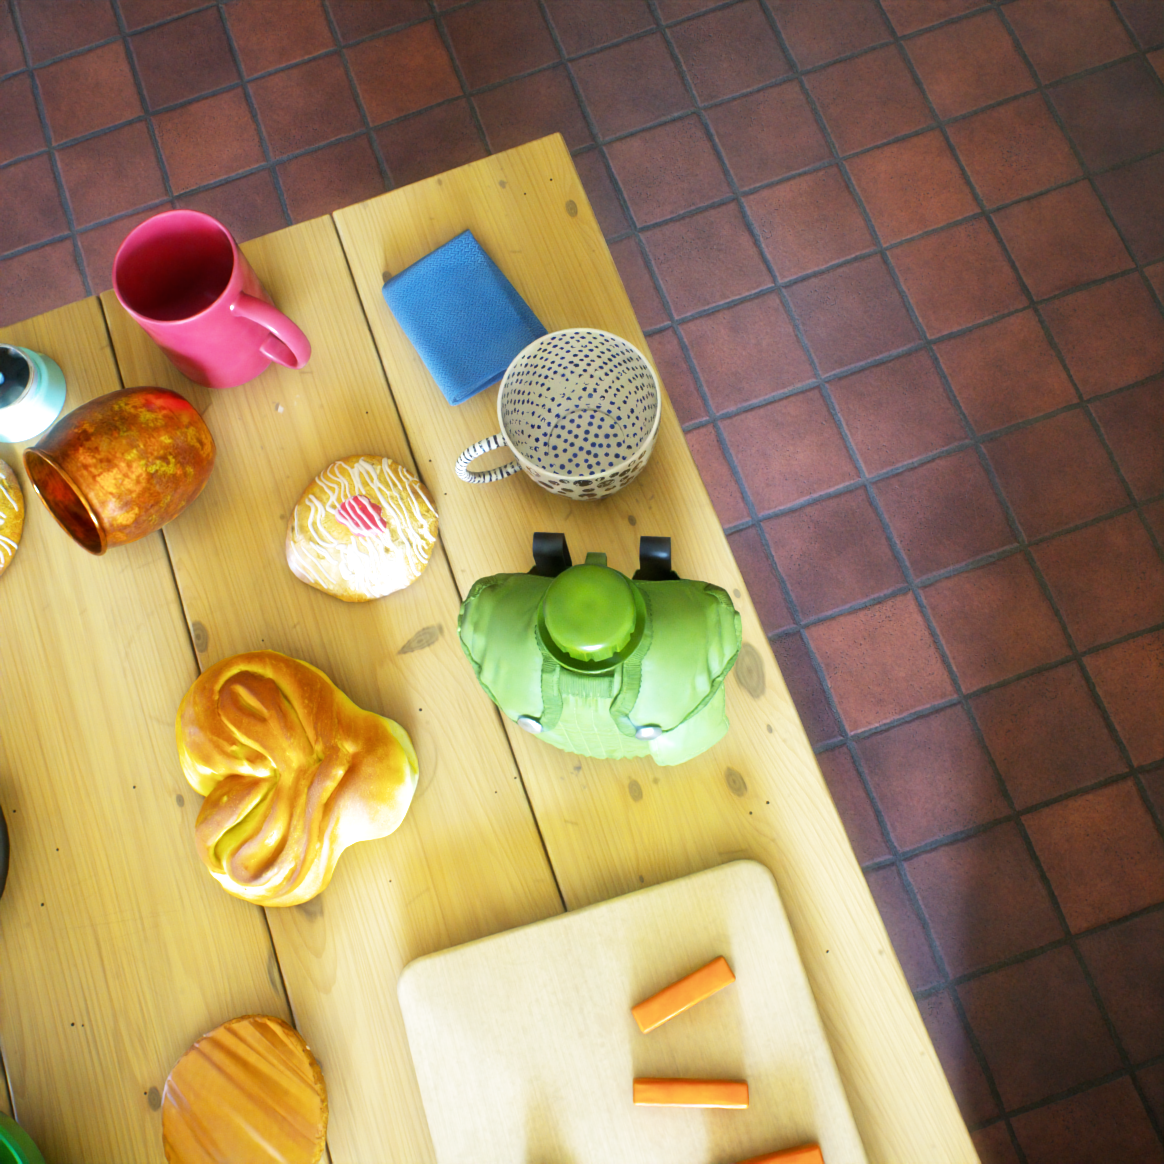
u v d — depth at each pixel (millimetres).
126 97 2055
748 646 816
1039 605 1717
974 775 1662
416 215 921
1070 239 1860
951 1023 1583
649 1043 735
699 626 664
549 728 672
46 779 828
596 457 854
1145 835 1626
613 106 1981
